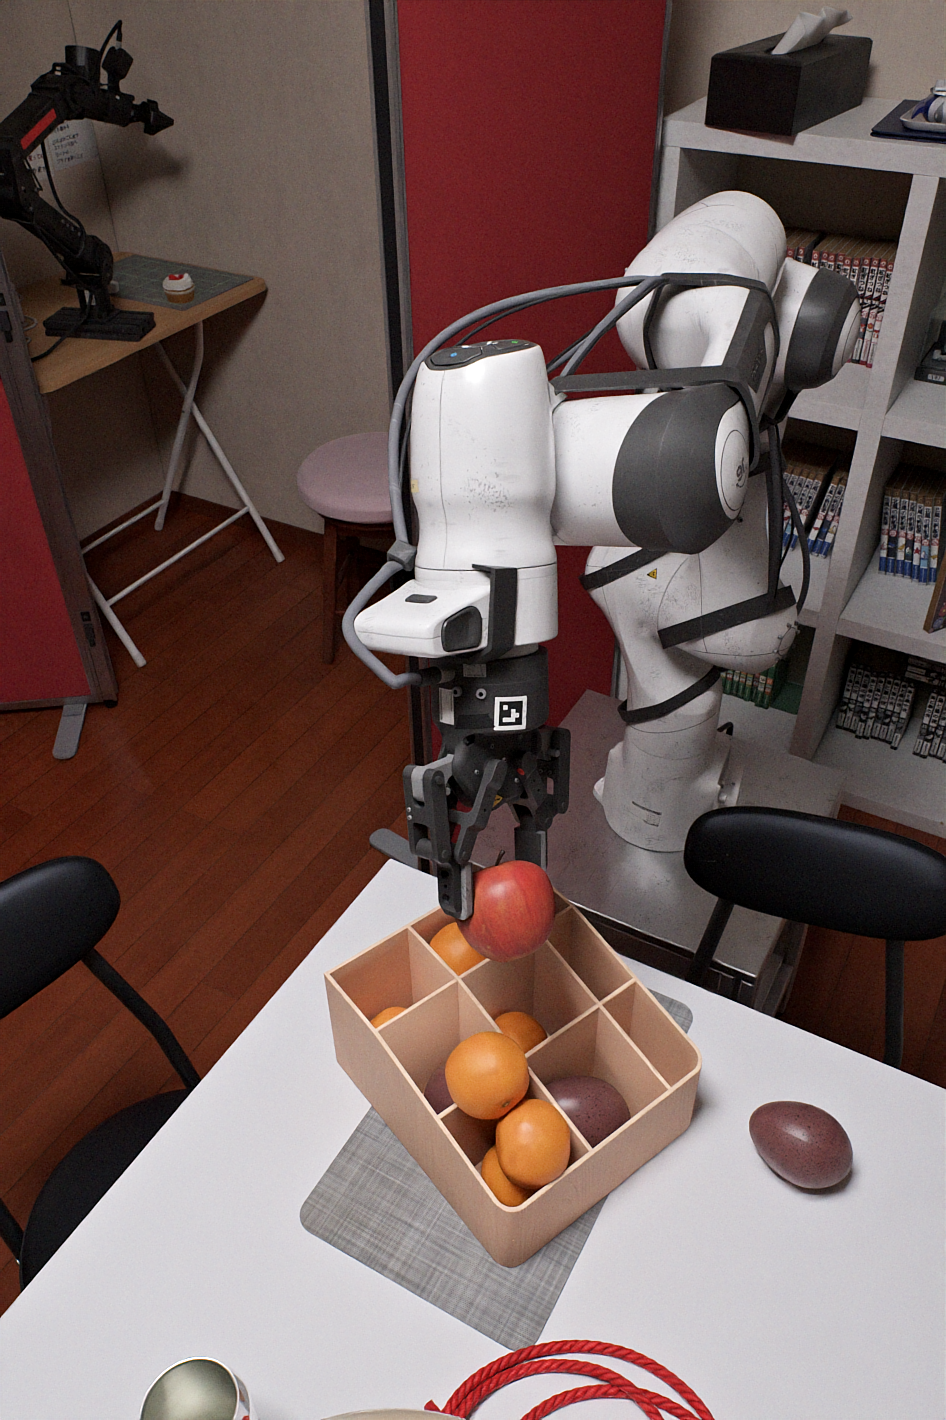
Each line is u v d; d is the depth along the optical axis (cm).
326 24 216.7
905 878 117.0
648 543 70.1
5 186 193.7
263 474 293.0
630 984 89.2
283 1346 77.9
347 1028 88.7
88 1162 115.6
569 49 141.0
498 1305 79.7
